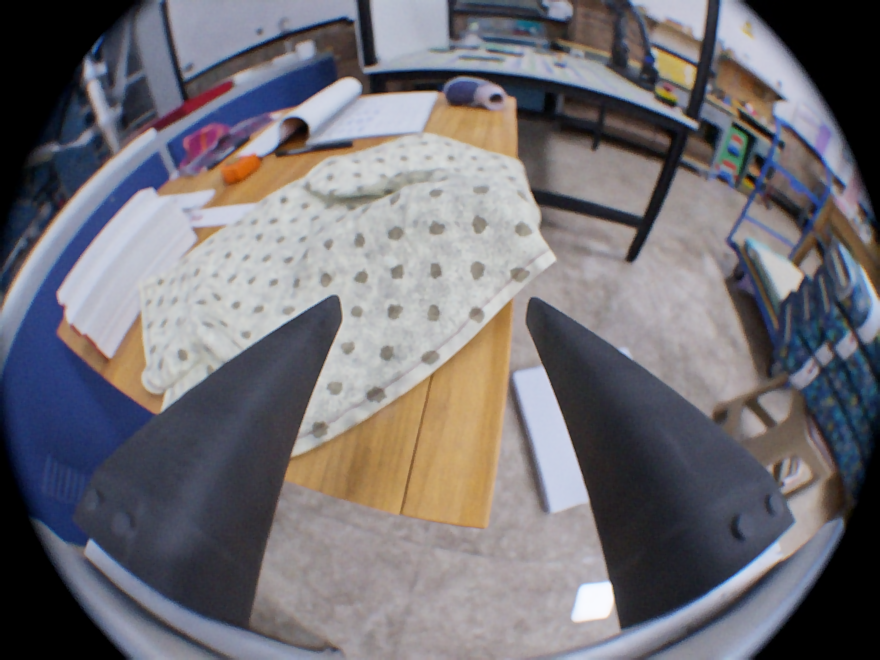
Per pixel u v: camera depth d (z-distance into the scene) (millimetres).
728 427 652
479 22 1707
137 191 425
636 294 1089
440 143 351
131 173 387
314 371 79
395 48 897
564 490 684
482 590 592
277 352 66
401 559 646
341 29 1863
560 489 687
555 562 618
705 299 1074
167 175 502
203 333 179
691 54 1235
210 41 1702
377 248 224
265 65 749
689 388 855
